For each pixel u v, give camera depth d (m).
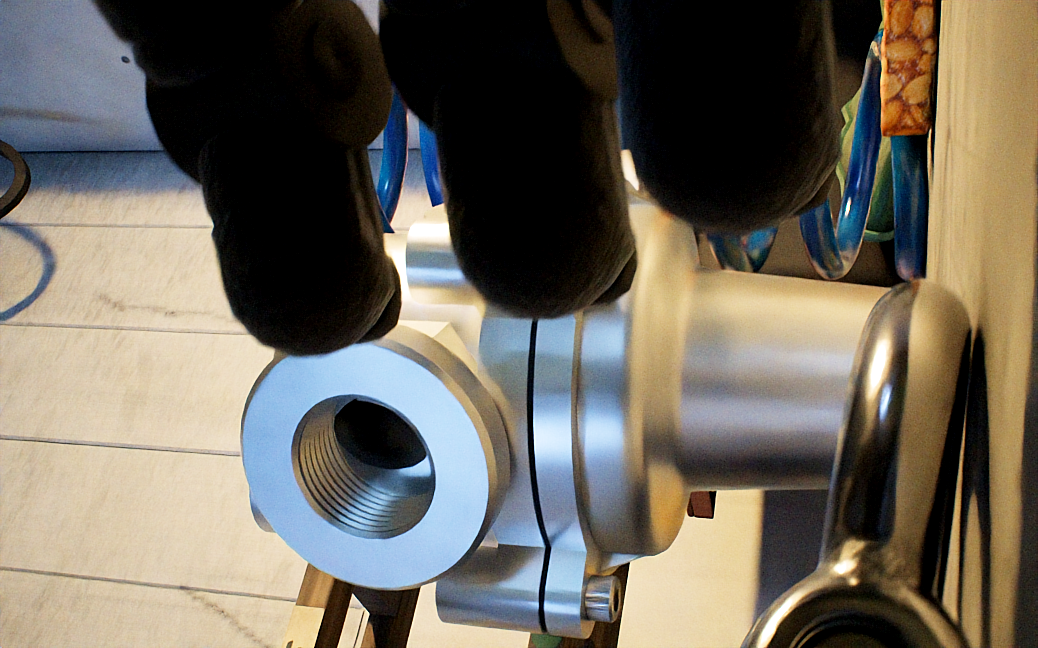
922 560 0.106
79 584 0.851
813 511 0.762
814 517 0.760
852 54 0.618
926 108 0.337
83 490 0.896
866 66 0.433
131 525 0.869
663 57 0.081
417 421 0.248
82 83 1.023
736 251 0.412
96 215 1.057
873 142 0.450
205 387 0.924
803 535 0.755
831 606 0.103
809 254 0.405
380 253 0.106
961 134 0.184
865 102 0.444
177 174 1.063
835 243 0.402
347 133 0.104
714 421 0.267
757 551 0.756
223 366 0.932
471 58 0.096
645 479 0.261
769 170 0.081
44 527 0.885
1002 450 0.096
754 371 0.264
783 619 0.103
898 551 0.105
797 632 0.102
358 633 0.785
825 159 0.082
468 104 0.096
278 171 0.101
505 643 0.759
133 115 1.046
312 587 0.488
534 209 0.095
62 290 1.015
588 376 0.257
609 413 0.256
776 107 0.079
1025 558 0.078
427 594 0.789
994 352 0.108
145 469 0.894
